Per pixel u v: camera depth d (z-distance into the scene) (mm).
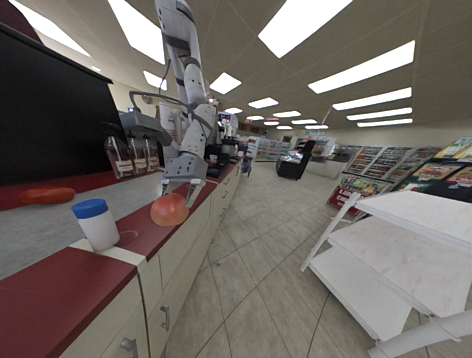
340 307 919
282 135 9981
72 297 223
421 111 3970
